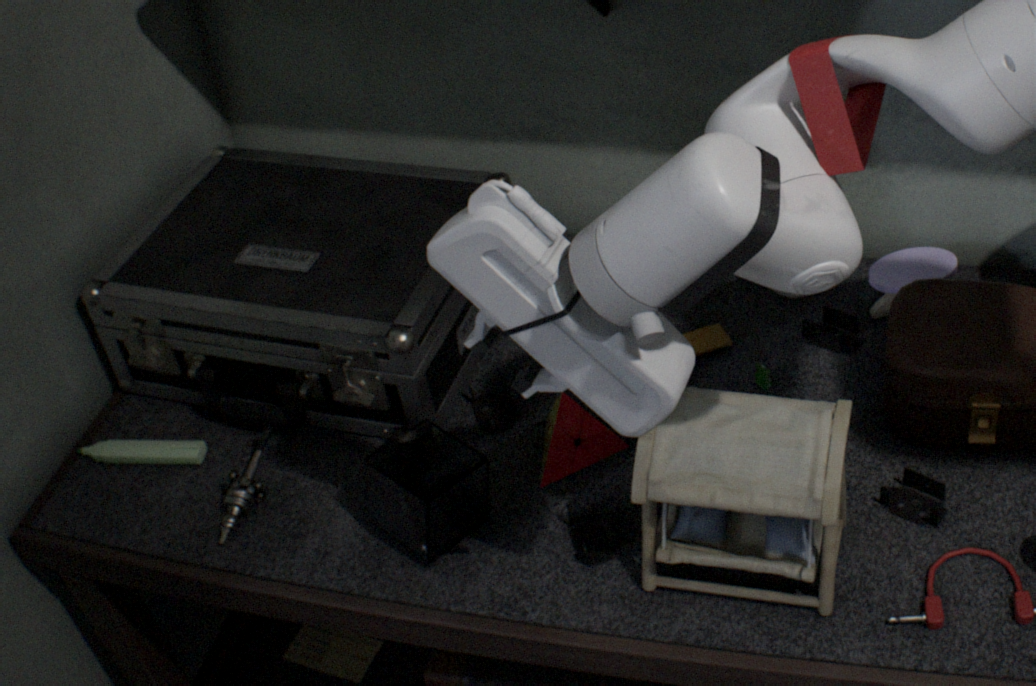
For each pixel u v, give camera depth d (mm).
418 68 1368
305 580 1041
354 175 1323
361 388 1141
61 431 1166
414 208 1269
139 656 1169
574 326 803
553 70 1342
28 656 1103
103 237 1227
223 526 1077
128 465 1152
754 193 736
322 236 1232
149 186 1305
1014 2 708
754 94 807
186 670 1396
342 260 1198
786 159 796
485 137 1408
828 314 1310
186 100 1365
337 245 1218
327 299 1148
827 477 951
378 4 1328
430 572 1051
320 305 1140
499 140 1407
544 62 1338
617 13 1290
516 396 1236
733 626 1003
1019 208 1349
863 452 1164
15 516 1093
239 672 1314
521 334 837
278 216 1262
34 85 1103
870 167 1349
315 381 1156
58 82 1139
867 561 1056
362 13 1338
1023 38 699
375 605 1020
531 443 1181
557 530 1091
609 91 1346
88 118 1190
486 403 1225
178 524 1091
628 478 1143
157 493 1123
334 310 1134
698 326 1321
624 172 1405
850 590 1031
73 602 1181
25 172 1099
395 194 1291
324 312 1132
